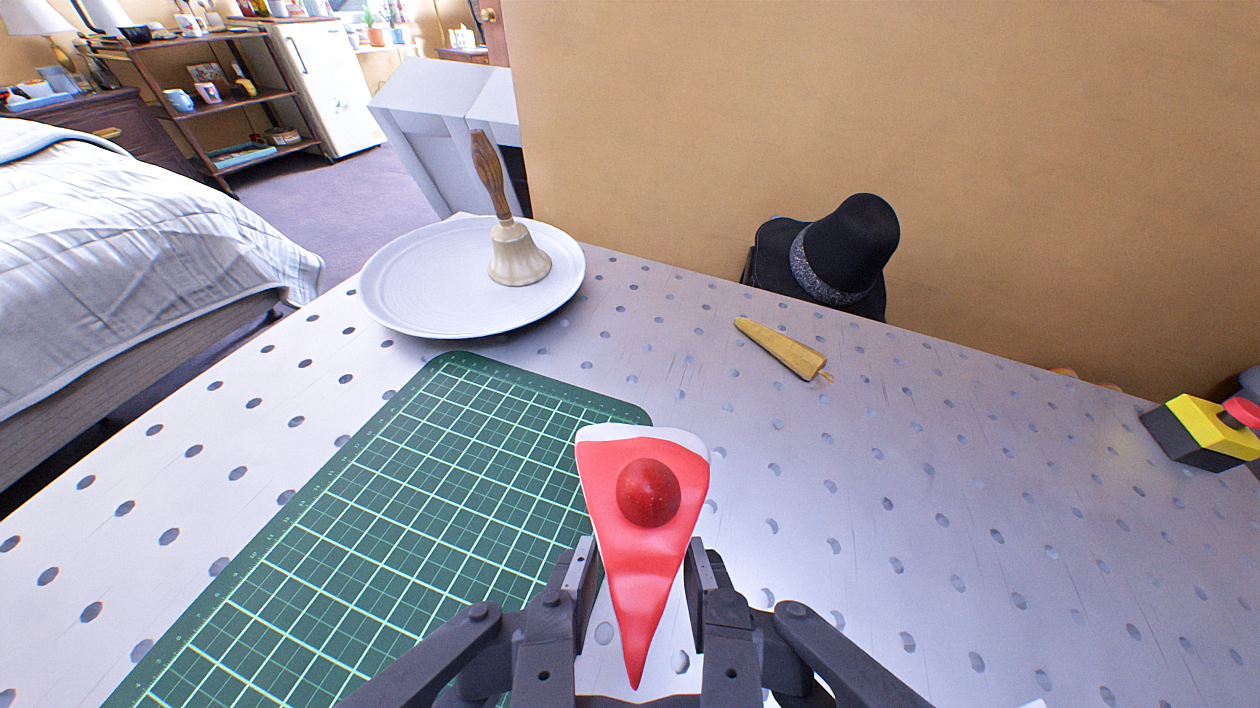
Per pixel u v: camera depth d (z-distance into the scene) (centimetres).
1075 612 24.1
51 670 14.7
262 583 19.3
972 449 33.4
